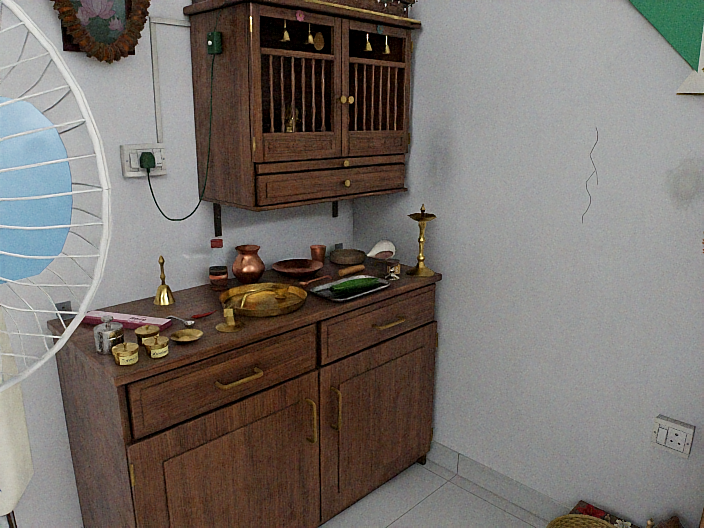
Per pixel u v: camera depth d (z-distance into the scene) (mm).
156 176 1551
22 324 1369
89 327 1353
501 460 1849
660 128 1329
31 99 1288
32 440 1437
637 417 1495
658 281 1396
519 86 1570
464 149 1738
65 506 1534
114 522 1328
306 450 1542
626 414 1515
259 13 1349
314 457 1572
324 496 1637
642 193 1386
